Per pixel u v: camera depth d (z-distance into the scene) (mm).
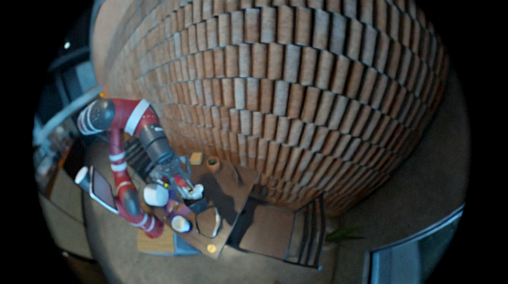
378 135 396
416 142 245
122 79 926
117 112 151
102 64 905
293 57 386
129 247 581
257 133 730
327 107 468
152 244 417
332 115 471
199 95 689
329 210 1010
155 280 420
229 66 502
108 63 806
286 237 660
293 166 799
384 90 283
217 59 492
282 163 815
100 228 513
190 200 280
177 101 801
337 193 788
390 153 408
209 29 378
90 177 170
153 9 253
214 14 310
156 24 362
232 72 526
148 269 487
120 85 1050
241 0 243
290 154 796
